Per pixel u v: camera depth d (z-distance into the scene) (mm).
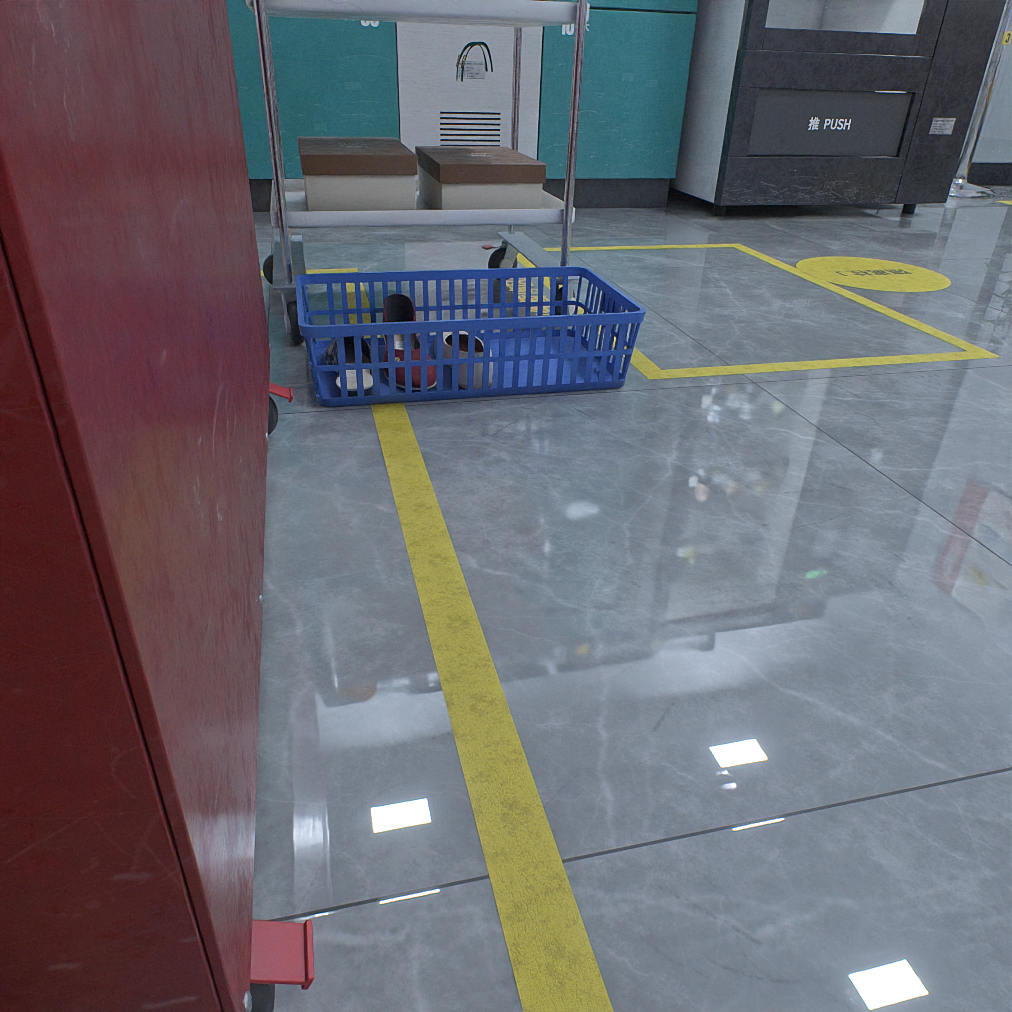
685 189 2841
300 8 1197
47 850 241
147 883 259
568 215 1436
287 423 1123
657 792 578
